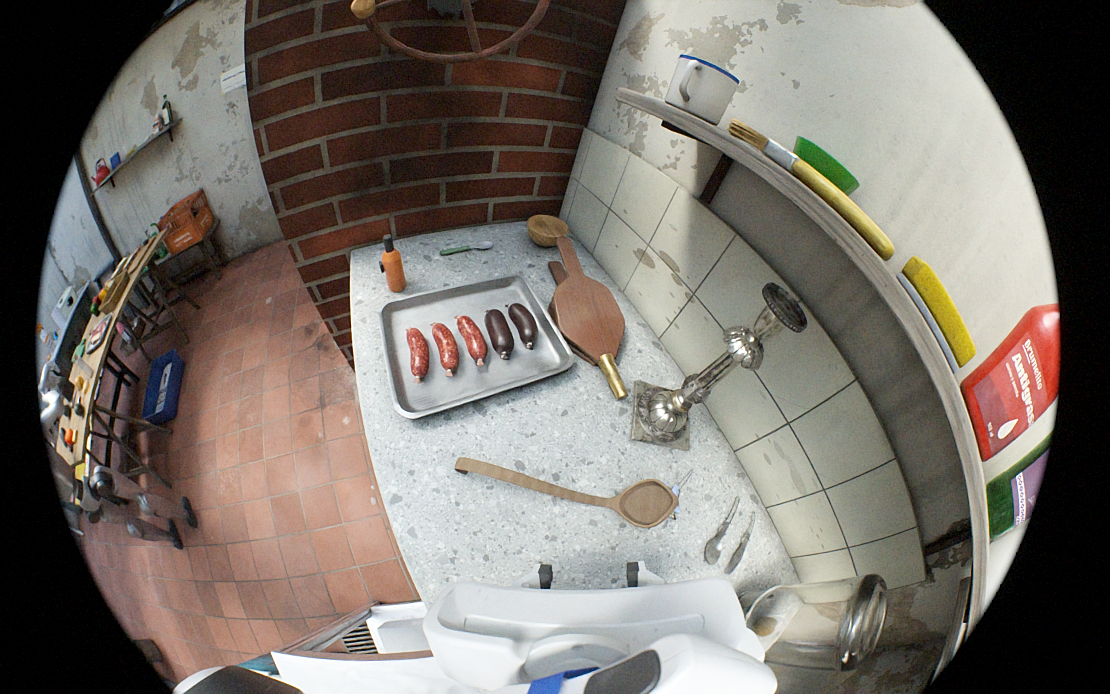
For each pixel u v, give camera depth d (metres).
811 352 0.325
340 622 0.445
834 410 0.296
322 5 0.134
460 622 0.119
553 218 0.742
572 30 0.374
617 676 0.051
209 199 1.024
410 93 0.386
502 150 0.593
